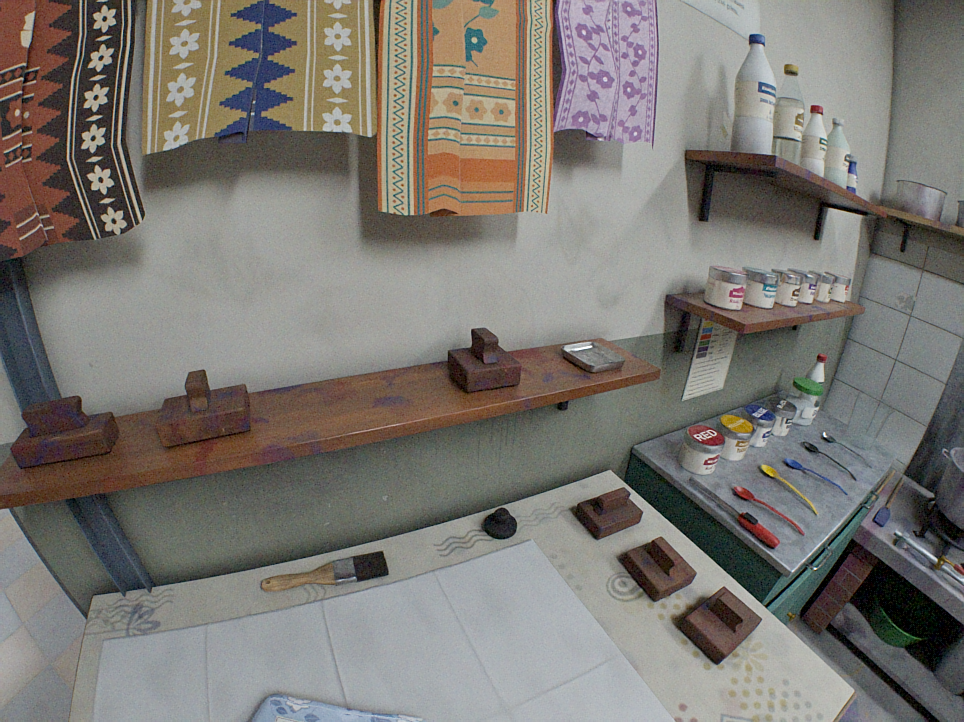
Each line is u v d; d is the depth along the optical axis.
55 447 0.373
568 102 0.498
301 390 0.575
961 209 0.791
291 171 0.469
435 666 0.539
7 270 0.346
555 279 0.699
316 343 0.581
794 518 0.730
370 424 0.501
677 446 0.986
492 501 0.870
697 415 1.079
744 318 0.697
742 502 0.790
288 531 0.694
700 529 0.821
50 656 0.998
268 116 0.374
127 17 0.259
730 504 0.787
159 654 0.491
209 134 0.352
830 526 0.695
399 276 0.589
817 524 0.706
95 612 0.526
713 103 0.670
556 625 0.603
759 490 0.821
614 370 0.658
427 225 0.573
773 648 0.516
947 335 1.027
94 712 0.374
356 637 0.575
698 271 0.842
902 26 0.796
